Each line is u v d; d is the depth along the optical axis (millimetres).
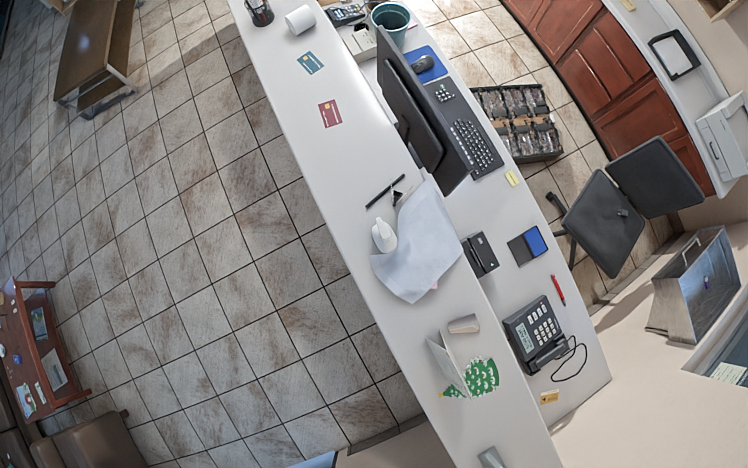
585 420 981
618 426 836
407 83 869
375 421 1787
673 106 1241
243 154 2007
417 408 1799
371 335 1861
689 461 500
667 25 1250
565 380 1101
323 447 1758
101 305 1858
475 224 1184
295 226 1947
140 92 2084
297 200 1967
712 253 1047
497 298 1147
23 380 1317
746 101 952
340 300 1888
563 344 1052
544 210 1967
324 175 887
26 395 1293
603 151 2030
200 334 1848
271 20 952
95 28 1702
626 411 875
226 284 1894
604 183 1519
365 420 1788
